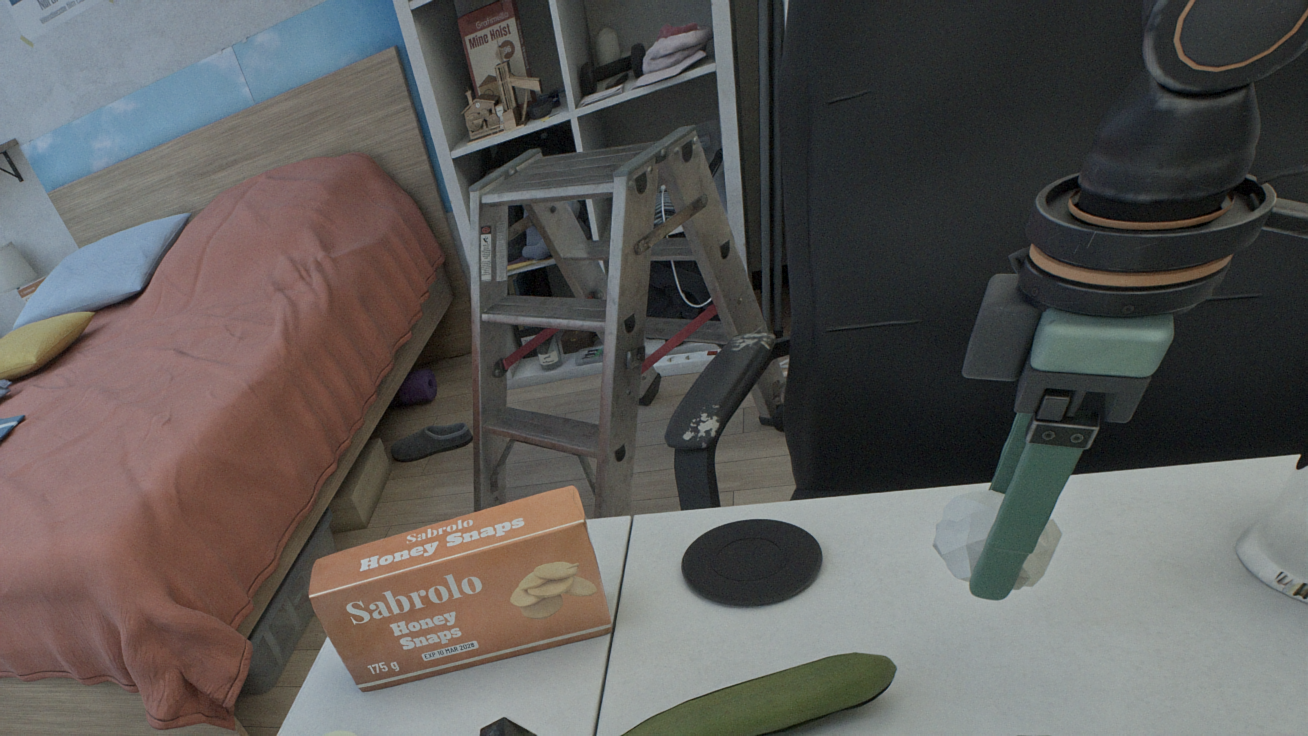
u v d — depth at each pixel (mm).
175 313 2480
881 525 584
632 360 1521
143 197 2925
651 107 2285
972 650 481
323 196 2376
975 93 724
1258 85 627
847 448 928
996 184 739
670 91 2245
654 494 1926
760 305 2450
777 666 523
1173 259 279
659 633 581
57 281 2869
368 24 2341
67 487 1643
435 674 630
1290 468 498
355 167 2490
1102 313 301
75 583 1437
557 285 2732
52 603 1495
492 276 1750
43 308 2828
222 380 1814
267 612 1824
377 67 2385
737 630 558
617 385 1539
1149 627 453
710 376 878
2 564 1508
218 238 2458
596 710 550
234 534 1619
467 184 2282
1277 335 668
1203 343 702
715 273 1604
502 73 2068
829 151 810
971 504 413
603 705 550
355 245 2285
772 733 476
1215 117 257
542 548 546
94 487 1593
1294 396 677
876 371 863
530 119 2118
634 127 2333
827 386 896
